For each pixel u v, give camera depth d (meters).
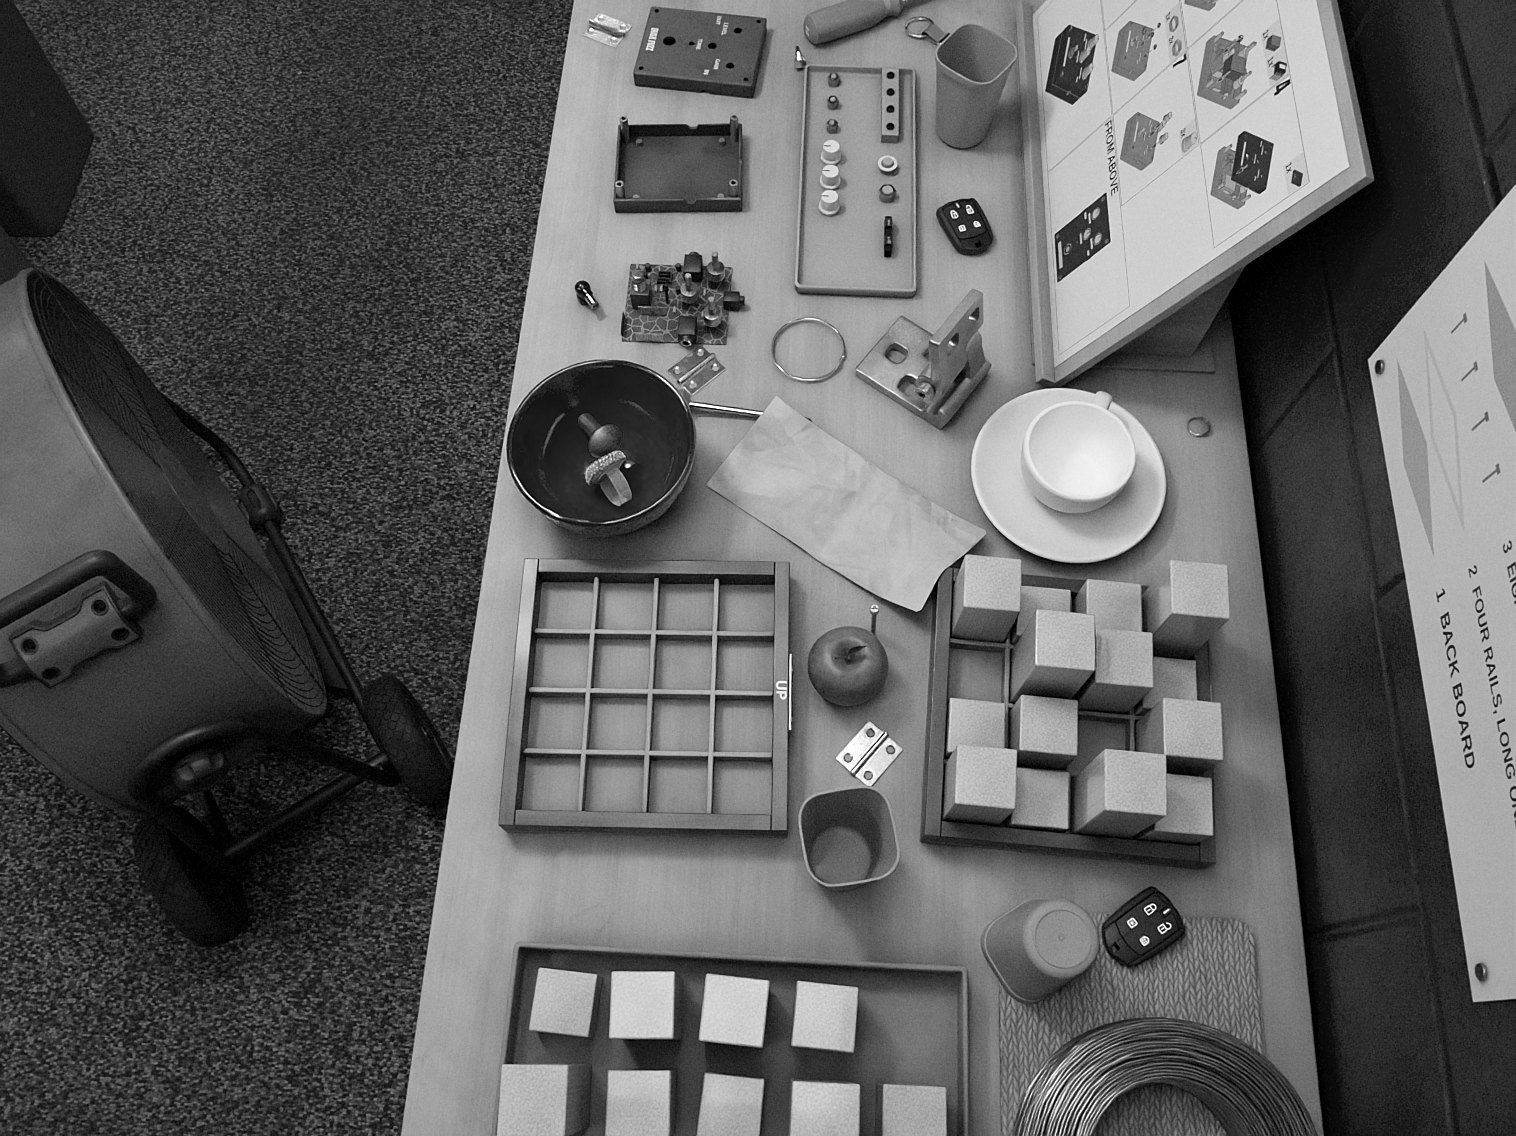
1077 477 0.984
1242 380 1.048
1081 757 0.897
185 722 1.294
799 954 0.854
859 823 0.867
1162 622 0.851
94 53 2.363
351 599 1.891
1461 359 0.691
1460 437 0.689
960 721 0.879
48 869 1.731
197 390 2.047
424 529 1.937
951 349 0.947
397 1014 1.647
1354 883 0.797
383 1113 1.598
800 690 0.931
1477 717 0.659
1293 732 0.909
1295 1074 0.816
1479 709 0.657
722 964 0.848
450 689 1.831
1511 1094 0.610
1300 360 0.925
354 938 1.688
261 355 2.073
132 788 1.278
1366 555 0.804
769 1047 0.826
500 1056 0.830
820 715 0.923
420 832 1.746
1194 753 0.816
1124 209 0.984
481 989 0.848
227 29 2.381
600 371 0.964
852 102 1.158
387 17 2.384
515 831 0.886
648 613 0.948
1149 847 0.849
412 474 1.976
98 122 2.291
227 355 2.074
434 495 1.960
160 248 2.168
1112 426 0.959
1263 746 0.907
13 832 1.753
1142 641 0.848
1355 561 0.820
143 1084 1.615
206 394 2.044
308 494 1.965
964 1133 0.780
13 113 2.014
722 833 0.873
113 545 1.180
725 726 0.911
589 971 0.848
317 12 2.394
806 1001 0.786
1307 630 0.893
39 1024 1.647
